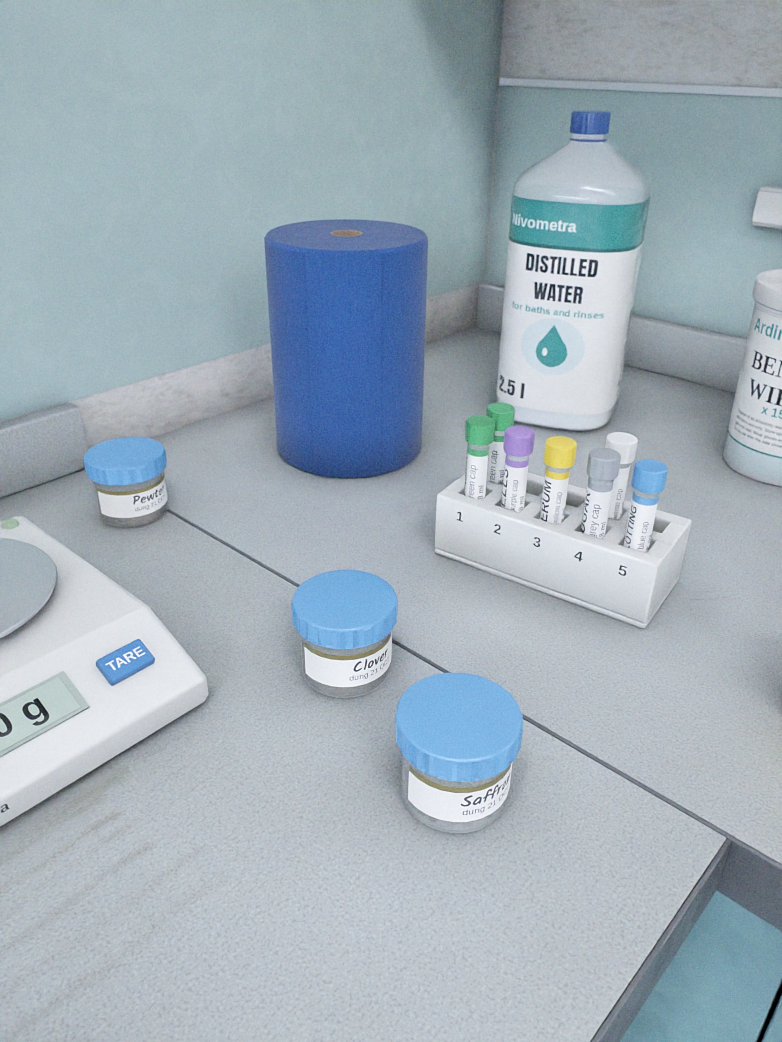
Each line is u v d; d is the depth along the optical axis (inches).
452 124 38.47
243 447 31.28
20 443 27.29
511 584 23.46
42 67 24.54
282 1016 12.92
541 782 17.12
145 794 16.72
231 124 29.88
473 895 14.81
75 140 25.98
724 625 21.89
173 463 30.01
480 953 13.86
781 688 19.75
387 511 27.08
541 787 17.00
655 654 20.81
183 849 15.59
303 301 26.23
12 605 18.59
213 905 14.58
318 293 25.84
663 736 18.31
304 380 27.59
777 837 15.99
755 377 28.17
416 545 25.24
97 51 25.55
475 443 22.85
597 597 22.07
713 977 19.95
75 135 25.93
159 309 30.31
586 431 32.98
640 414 34.60
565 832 16.03
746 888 16.11
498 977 13.51
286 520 26.49
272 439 31.95
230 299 32.52
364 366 27.00
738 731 18.47
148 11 26.28
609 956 13.84
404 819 16.26
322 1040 12.62
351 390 27.34
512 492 22.93
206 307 31.81
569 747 17.99
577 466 30.19
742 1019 19.79
